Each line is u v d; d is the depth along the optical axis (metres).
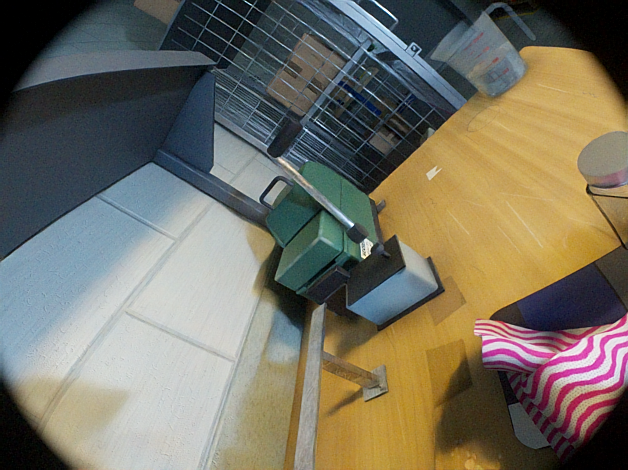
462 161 0.515
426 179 0.587
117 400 0.346
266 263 0.723
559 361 0.163
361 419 0.350
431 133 1.178
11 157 0.263
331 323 0.553
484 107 0.559
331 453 0.351
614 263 0.215
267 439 0.429
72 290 0.404
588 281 0.227
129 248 0.517
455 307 0.341
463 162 0.511
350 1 0.856
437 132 0.677
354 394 0.389
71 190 0.438
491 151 0.459
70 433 0.285
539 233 0.302
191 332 0.481
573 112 0.348
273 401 0.482
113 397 0.346
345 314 0.491
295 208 0.541
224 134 1.097
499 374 0.247
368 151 1.947
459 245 0.398
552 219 0.297
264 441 0.424
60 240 0.441
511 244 0.326
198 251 0.616
